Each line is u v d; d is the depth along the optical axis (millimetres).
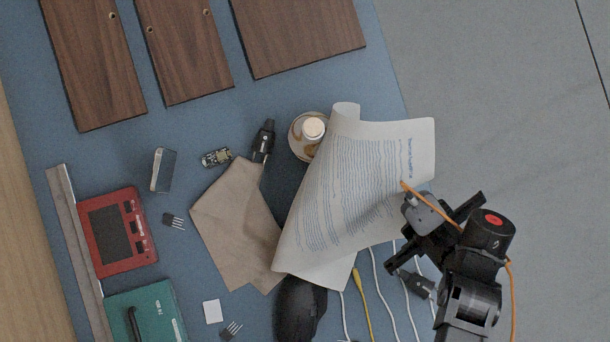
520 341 2302
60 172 1499
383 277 1513
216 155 1511
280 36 1512
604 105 2327
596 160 2321
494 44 2334
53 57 1529
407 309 1507
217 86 1508
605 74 2330
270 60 1510
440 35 2335
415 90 2329
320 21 1513
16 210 1399
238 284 1511
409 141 1229
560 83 2329
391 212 1397
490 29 2335
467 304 1119
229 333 1503
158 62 1510
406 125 1215
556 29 2335
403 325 1509
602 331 2303
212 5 1532
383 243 1515
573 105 2327
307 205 1338
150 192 1519
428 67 2331
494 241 1151
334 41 1511
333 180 1287
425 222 1204
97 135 1523
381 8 2338
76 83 1509
